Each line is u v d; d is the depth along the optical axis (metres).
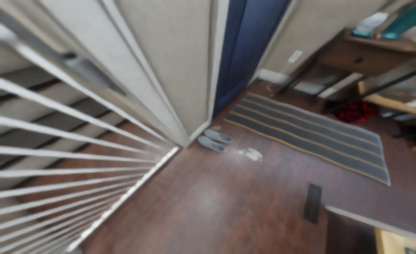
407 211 0.650
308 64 1.048
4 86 0.114
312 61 1.015
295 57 1.043
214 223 0.559
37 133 0.585
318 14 0.772
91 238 0.500
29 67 0.619
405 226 0.607
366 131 0.986
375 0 0.640
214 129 0.894
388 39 0.629
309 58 1.005
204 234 0.533
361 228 0.589
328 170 0.761
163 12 0.163
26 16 0.113
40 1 0.087
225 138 0.836
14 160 0.516
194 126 0.643
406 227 0.605
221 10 0.236
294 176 0.722
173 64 0.238
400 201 0.679
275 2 0.457
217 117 0.970
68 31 0.109
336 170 0.765
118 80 0.171
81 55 0.139
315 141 0.889
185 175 0.680
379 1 0.637
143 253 0.485
